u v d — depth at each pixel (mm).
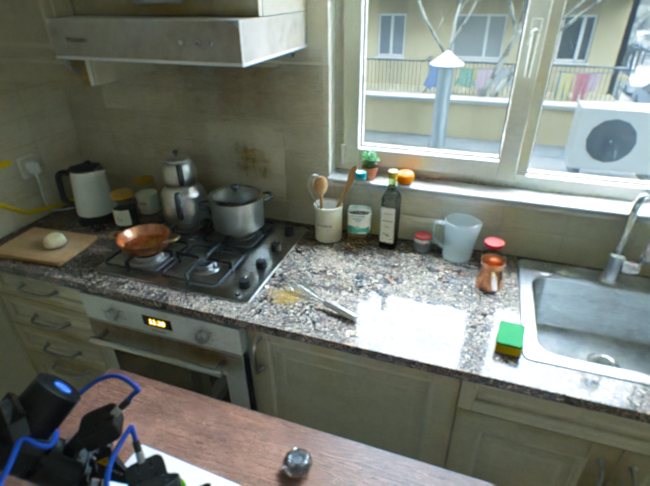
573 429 1129
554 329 1486
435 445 1325
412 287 1412
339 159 1693
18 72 1486
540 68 1335
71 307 1609
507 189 1522
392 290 1399
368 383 1294
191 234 1719
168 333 1423
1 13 1396
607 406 1015
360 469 1057
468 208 1545
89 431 564
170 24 1110
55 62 1417
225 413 1201
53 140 1872
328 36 1424
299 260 1558
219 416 1193
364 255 1582
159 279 1457
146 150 1890
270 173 1742
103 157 1989
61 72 1428
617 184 1426
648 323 1398
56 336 1739
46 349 1814
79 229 1779
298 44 1387
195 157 1824
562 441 1159
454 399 1212
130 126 1856
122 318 1466
